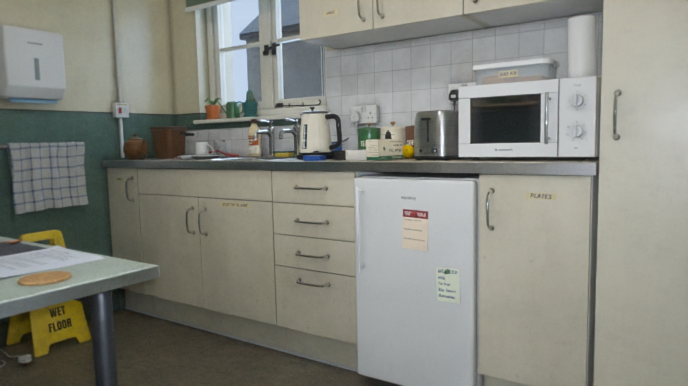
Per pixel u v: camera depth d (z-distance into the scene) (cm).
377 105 259.1
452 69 237.7
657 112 150.5
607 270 161.7
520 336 180.7
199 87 335.1
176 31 341.7
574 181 166.3
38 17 278.1
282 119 298.0
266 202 241.8
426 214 193.1
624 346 161.0
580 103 168.2
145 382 223.8
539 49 215.9
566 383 173.5
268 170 239.3
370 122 247.3
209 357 248.5
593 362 179.5
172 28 343.7
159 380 225.4
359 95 266.7
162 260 289.8
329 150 244.4
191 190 270.7
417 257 197.0
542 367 177.4
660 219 152.5
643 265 156.1
